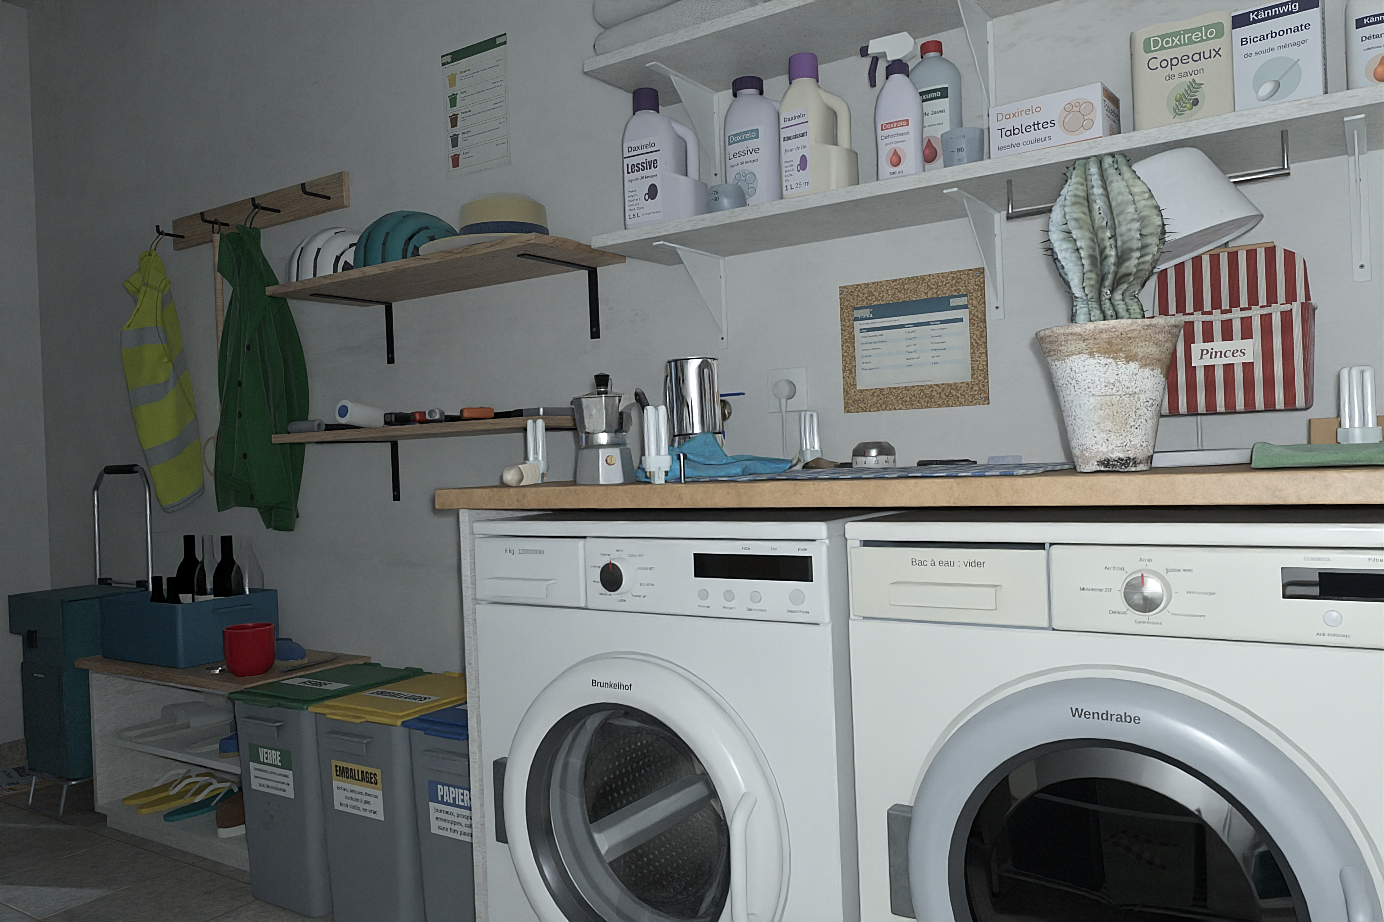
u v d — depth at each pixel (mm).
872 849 1206
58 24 3419
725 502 1260
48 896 2321
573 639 1452
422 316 2486
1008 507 1359
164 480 2889
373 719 1996
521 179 2298
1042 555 1086
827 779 1237
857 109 1848
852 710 1218
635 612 1401
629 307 2141
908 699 1177
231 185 2904
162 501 2912
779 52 1815
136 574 3233
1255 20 1339
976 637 1132
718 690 1320
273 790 2196
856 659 1212
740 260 1990
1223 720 974
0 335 3436
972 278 1731
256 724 2177
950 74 1669
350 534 2654
